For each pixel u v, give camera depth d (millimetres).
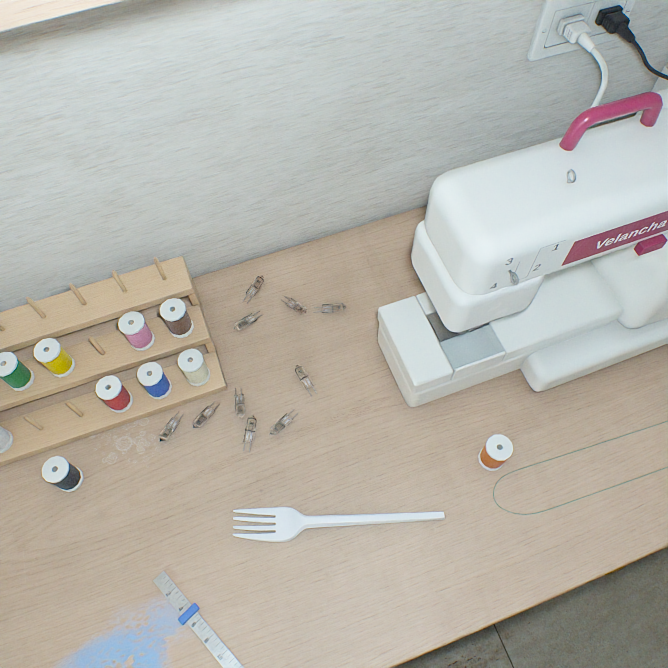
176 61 517
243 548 619
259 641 578
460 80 656
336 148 678
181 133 584
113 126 549
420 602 592
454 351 654
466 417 681
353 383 703
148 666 568
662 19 684
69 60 481
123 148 574
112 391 645
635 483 643
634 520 625
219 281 772
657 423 674
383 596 595
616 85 758
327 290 763
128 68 506
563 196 465
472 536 621
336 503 639
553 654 1215
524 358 665
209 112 575
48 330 651
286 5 509
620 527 622
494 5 585
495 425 676
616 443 664
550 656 1213
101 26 467
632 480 644
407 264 780
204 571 609
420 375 617
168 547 620
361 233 804
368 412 686
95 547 621
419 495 641
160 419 686
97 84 508
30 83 485
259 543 621
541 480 646
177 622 587
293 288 766
